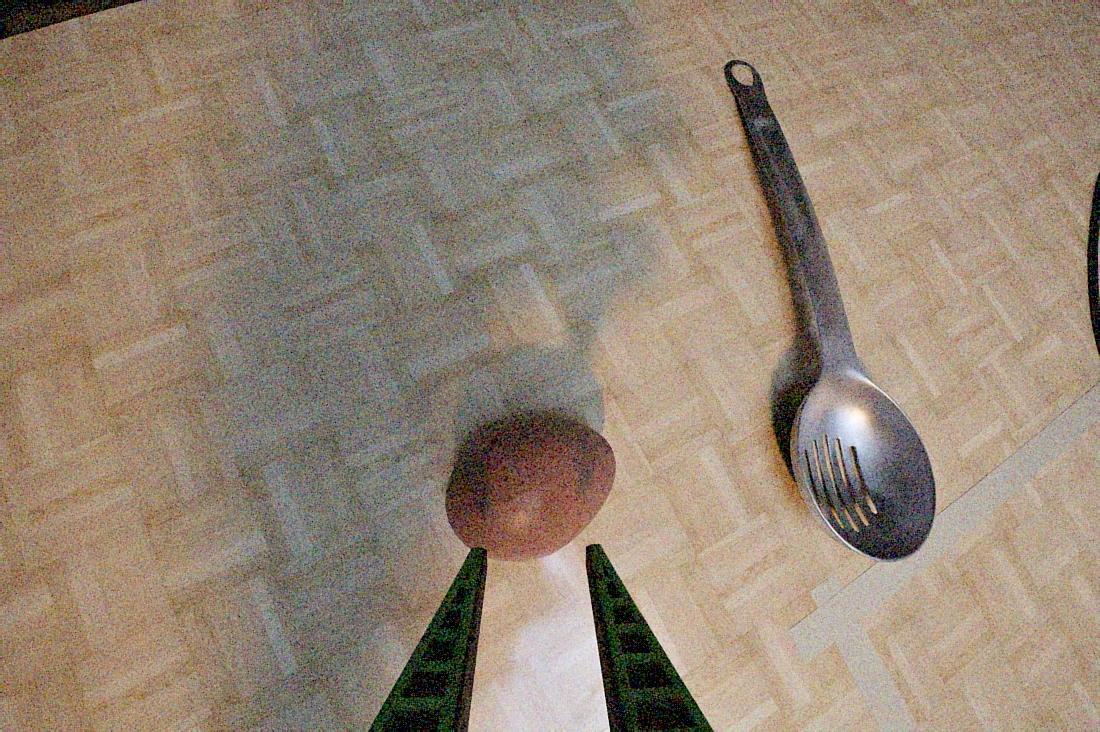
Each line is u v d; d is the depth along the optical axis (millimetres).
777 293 302
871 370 298
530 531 189
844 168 339
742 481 266
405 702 105
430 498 238
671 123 324
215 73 280
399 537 231
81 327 232
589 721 223
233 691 204
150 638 203
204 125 271
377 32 306
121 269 242
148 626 205
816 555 262
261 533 222
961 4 420
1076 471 305
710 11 360
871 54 378
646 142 316
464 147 294
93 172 253
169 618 207
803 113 347
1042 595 277
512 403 257
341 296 257
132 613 205
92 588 205
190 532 217
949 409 301
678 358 279
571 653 230
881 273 320
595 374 269
